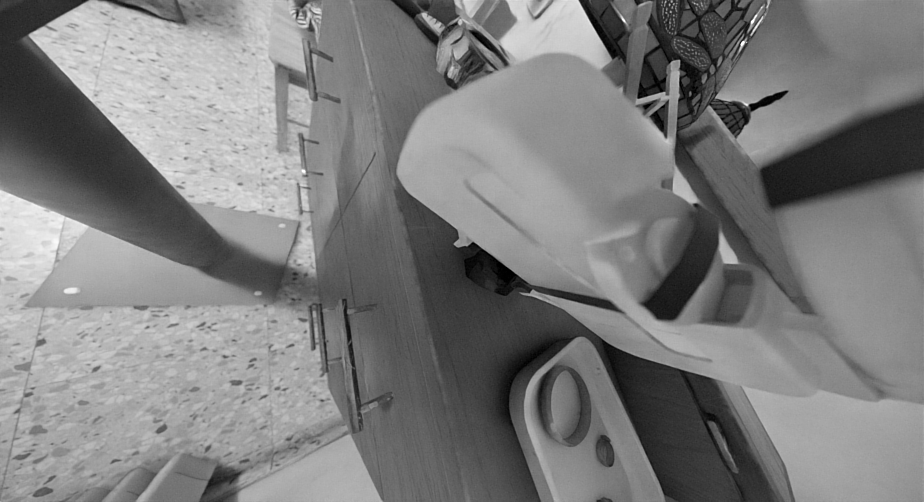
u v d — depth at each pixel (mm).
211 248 575
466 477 120
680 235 67
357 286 321
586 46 450
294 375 702
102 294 544
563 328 230
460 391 137
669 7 164
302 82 680
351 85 287
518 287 164
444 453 131
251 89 974
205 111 837
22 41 158
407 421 202
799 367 68
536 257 91
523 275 115
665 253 63
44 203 265
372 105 195
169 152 729
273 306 736
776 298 71
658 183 376
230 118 879
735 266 77
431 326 142
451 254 176
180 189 711
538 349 195
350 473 517
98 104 674
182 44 878
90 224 332
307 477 526
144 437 511
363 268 290
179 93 809
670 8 164
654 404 226
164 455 517
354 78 274
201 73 879
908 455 233
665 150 62
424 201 104
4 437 426
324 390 731
